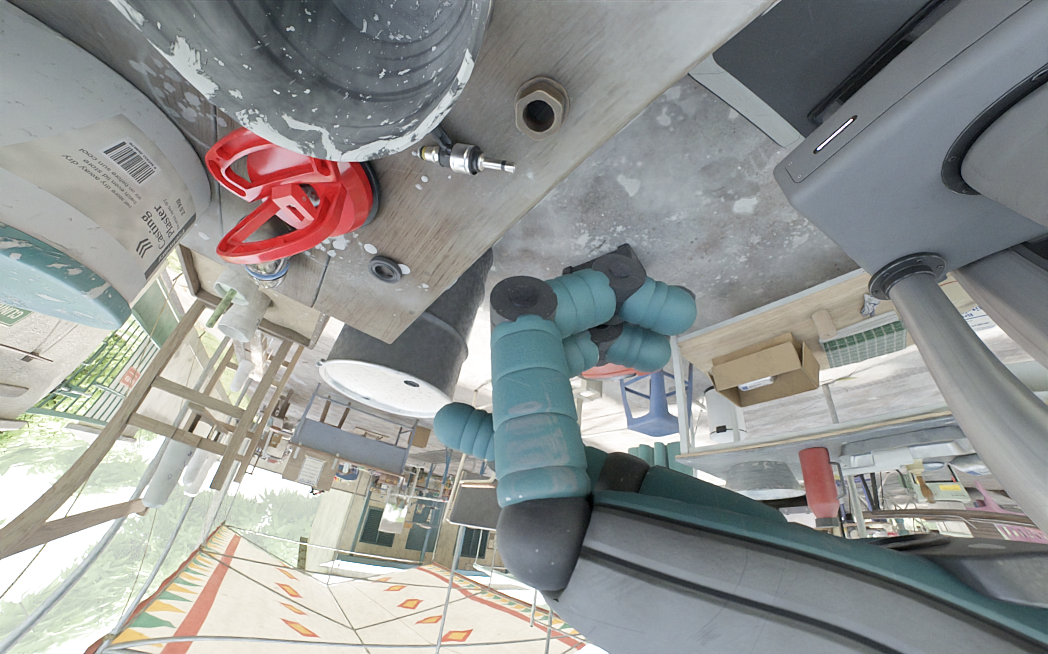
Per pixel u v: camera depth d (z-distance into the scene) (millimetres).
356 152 138
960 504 2911
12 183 148
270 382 1204
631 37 153
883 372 1783
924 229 291
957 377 262
